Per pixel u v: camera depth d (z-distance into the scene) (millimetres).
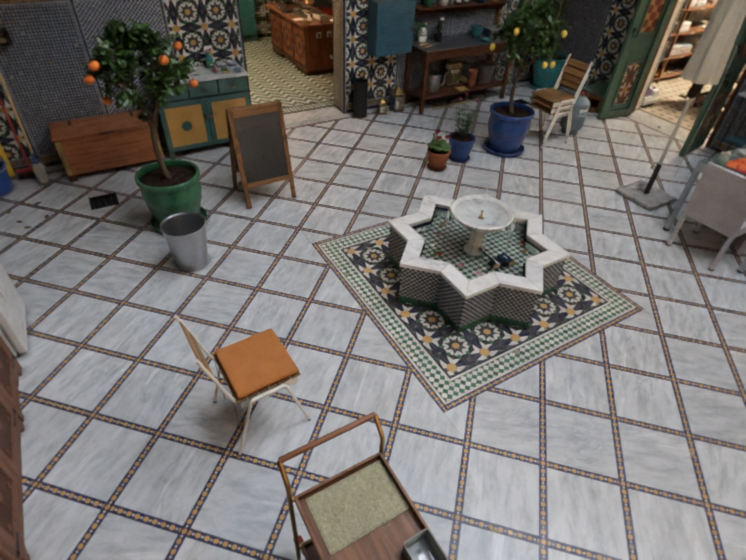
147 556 2373
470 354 3465
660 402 3220
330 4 9810
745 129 5980
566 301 3948
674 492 2746
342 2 5868
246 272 4043
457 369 3355
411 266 3585
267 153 4653
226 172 5320
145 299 3743
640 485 2769
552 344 3576
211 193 4972
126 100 3468
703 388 3333
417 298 3791
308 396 3129
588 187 5435
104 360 3276
